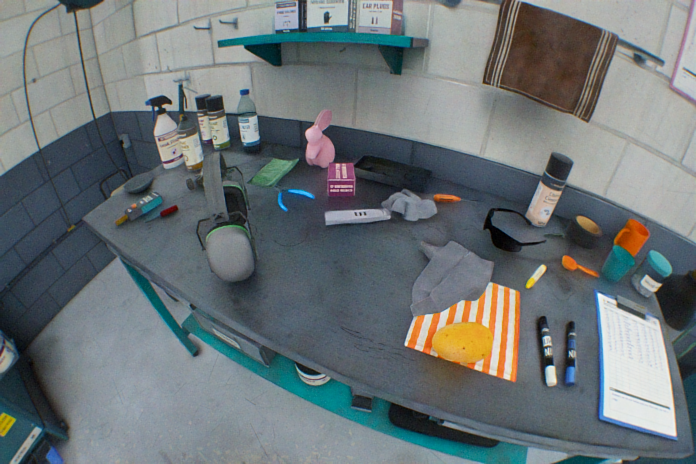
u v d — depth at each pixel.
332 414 1.110
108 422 0.886
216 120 0.894
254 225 0.638
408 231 0.644
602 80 0.423
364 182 0.802
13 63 0.603
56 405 0.842
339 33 0.528
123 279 1.570
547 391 0.357
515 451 0.795
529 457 0.915
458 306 0.488
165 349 1.253
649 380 0.330
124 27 0.891
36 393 0.769
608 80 0.465
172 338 1.309
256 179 0.786
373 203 0.723
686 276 0.505
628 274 0.556
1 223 0.809
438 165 0.826
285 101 0.888
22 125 0.798
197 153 0.815
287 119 0.935
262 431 1.022
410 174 0.848
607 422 0.297
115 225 0.619
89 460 0.713
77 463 0.676
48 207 1.108
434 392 0.370
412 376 0.390
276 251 0.577
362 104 0.800
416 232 0.643
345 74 0.758
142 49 0.946
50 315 1.205
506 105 0.636
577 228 0.626
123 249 0.553
